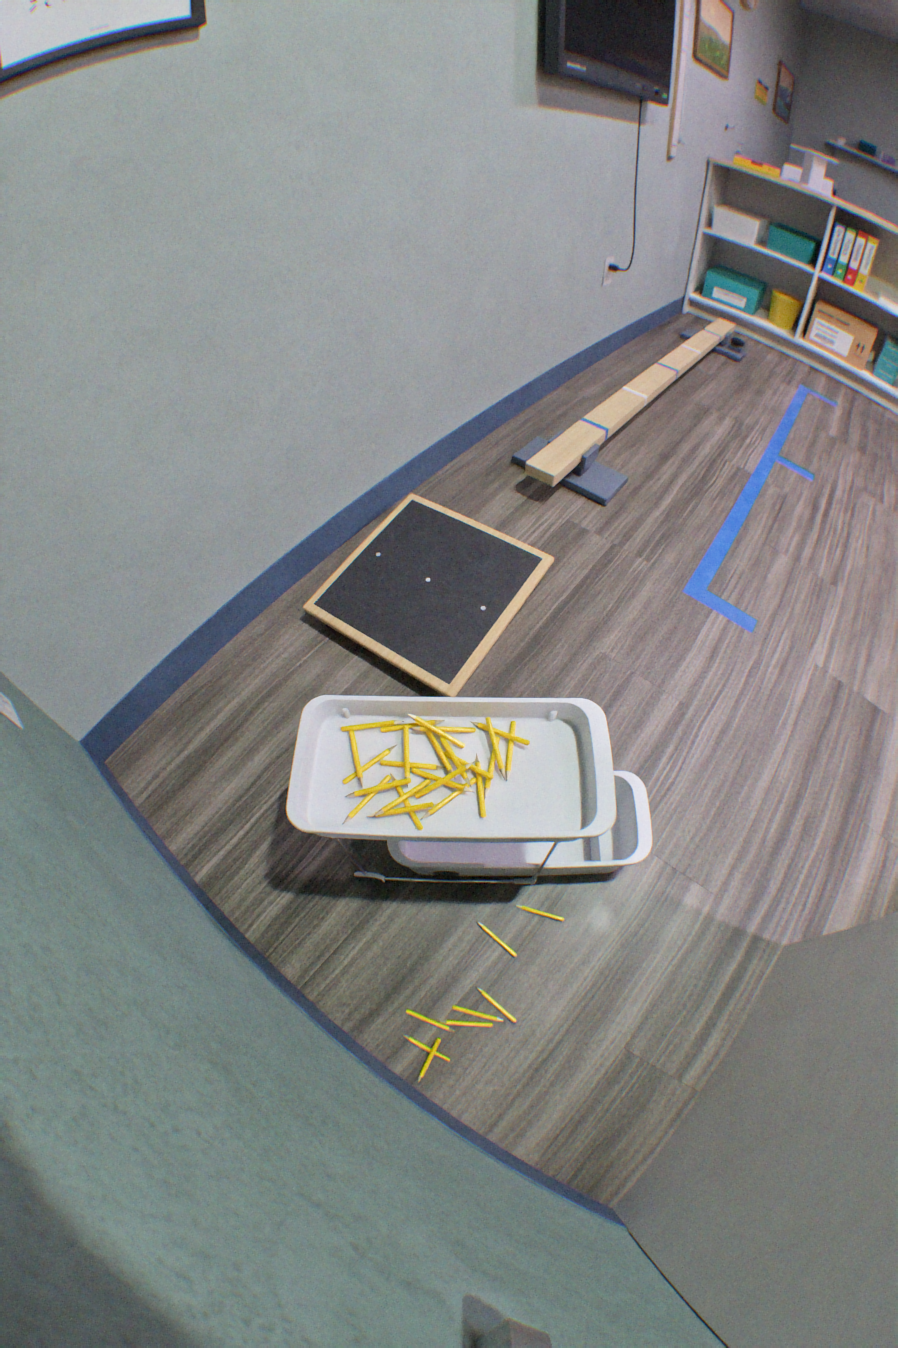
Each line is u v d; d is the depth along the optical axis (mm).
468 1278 208
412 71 588
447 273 1045
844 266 1606
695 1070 675
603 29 659
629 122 1096
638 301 1899
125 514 780
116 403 655
